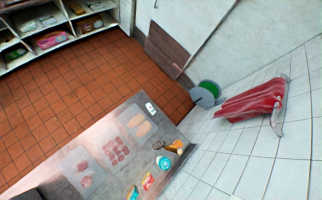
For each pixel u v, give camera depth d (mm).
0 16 953
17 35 1190
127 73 2014
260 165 358
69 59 1825
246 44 1059
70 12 1602
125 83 1930
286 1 670
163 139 855
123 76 1970
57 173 604
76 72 1774
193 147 821
